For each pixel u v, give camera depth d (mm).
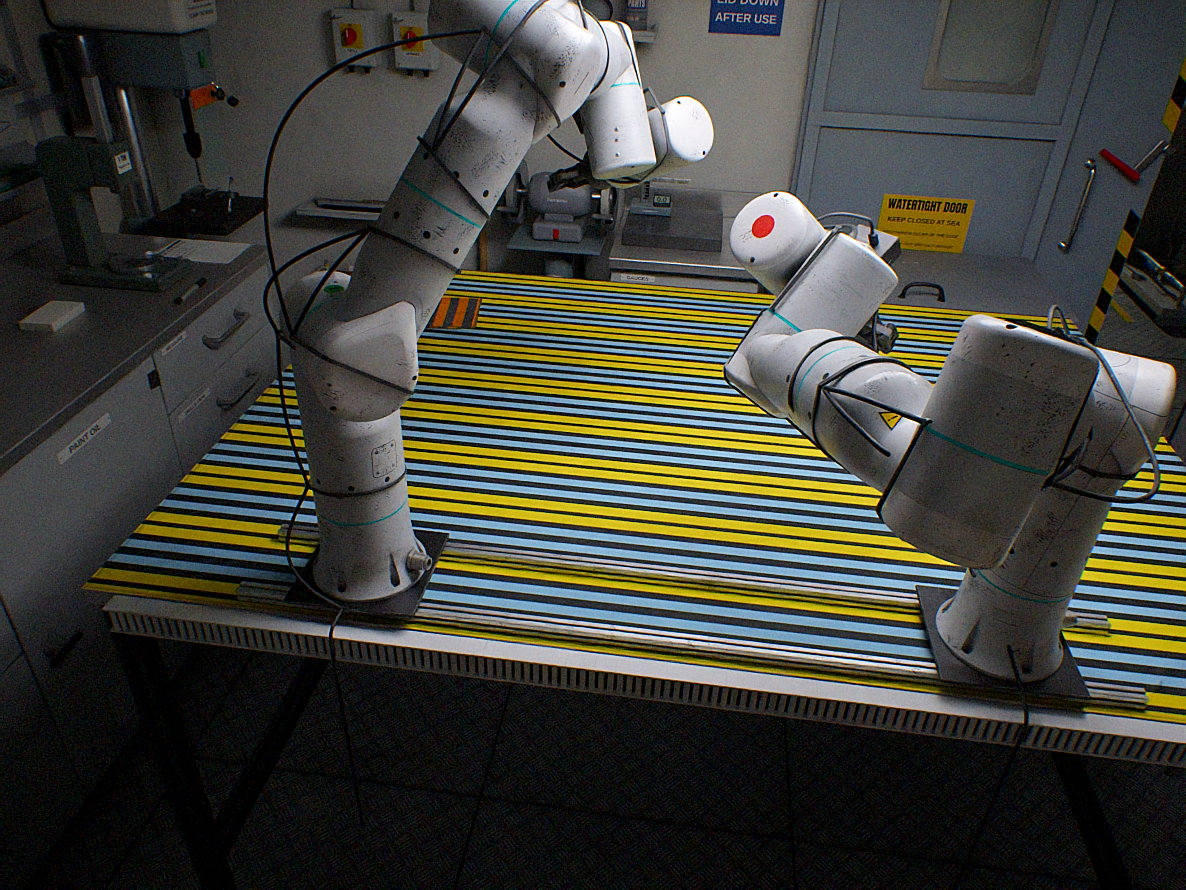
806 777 2071
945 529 654
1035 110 2428
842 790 2044
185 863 1843
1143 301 4494
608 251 2857
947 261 2542
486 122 923
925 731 1134
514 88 931
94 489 1795
